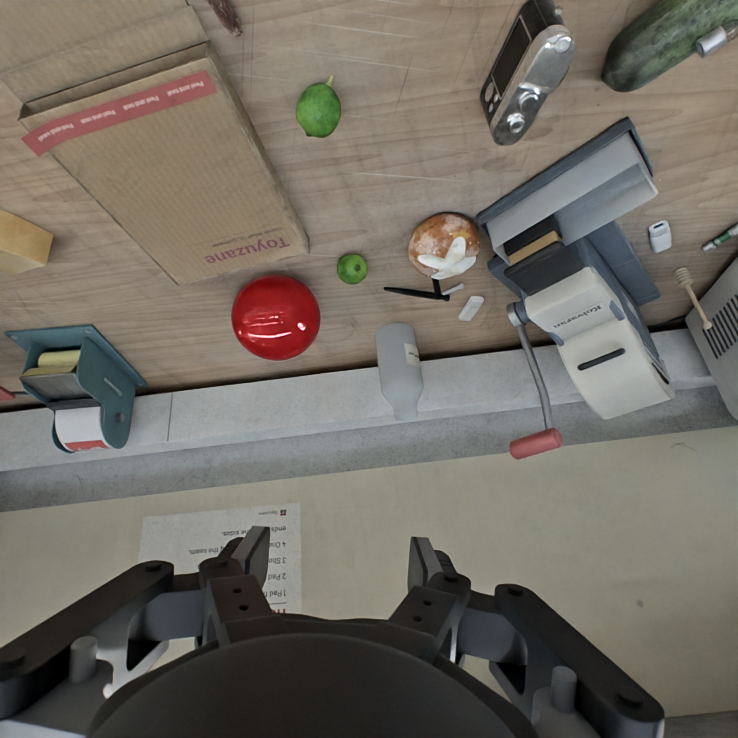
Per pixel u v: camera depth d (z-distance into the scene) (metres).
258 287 0.646
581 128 0.525
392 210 0.603
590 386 0.663
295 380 0.921
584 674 0.104
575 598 0.778
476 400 0.872
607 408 0.684
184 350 0.843
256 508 0.883
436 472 0.890
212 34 0.409
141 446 0.891
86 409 0.793
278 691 0.054
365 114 0.486
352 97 0.469
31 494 0.934
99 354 0.798
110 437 0.809
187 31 0.403
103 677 0.103
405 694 0.057
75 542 0.885
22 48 0.401
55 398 0.779
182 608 0.139
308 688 0.055
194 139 0.465
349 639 0.066
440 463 0.897
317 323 0.672
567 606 0.774
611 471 0.865
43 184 0.522
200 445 0.916
